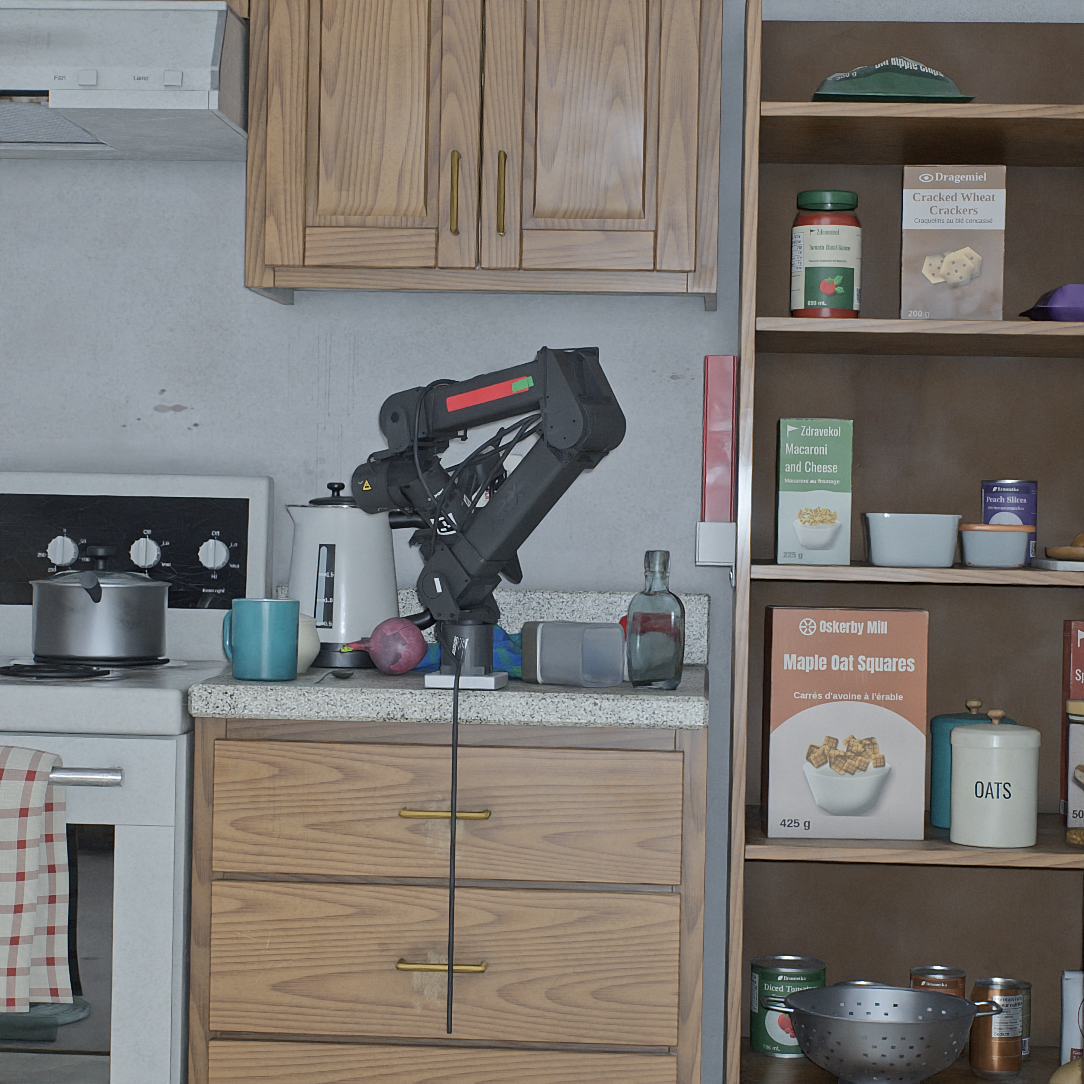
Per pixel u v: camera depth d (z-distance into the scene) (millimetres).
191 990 3109
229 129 3370
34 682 3115
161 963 3045
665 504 3650
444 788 3066
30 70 3215
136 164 3695
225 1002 3086
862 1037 3423
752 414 3182
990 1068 3375
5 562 3633
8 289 3709
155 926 3045
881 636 3267
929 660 3612
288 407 3684
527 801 3060
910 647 3269
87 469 3704
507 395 3031
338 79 3349
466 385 3066
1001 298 3236
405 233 3343
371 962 3074
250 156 3376
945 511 3609
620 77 3325
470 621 3081
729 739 3635
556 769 3057
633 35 3323
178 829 3086
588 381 3042
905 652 3269
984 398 3604
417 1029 3071
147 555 3601
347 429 3678
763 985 3514
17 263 3707
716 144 3337
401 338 3672
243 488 3622
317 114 3357
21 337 3708
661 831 3050
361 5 3346
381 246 3345
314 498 3682
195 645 3610
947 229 3246
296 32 3350
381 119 3346
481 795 3063
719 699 3648
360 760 3072
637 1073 3054
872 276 3612
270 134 3353
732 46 3638
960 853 3175
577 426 2949
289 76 3351
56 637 3405
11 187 3707
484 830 3063
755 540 3626
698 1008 3070
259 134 3375
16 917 2971
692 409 3646
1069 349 3419
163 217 3693
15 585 3629
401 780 3069
